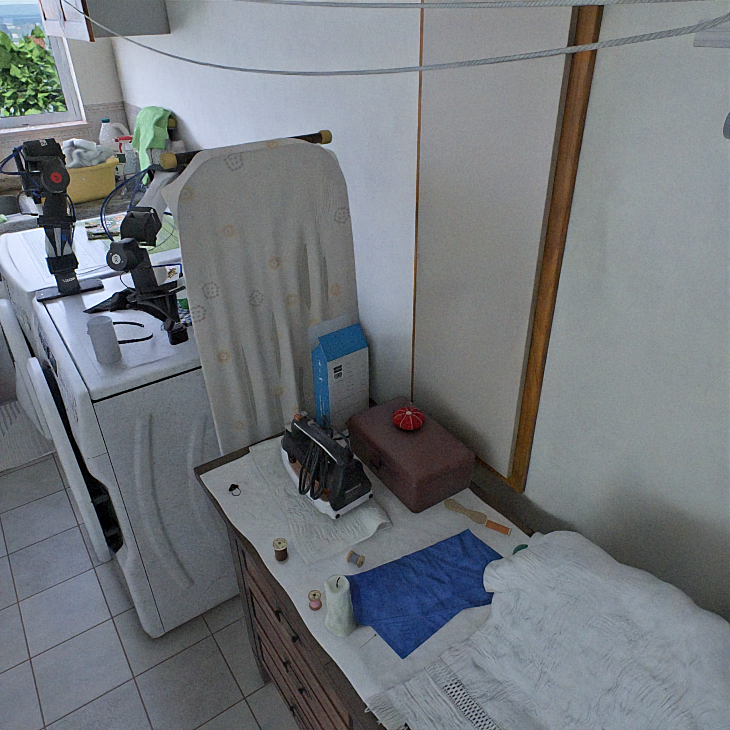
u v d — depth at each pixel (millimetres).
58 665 1854
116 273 2045
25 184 1614
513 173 1126
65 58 3156
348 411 1593
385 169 1513
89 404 1439
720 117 833
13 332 2108
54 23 2698
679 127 883
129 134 3394
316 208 1513
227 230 1402
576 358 1185
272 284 1524
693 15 821
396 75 1367
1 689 1792
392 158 1475
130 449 1557
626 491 1184
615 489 1206
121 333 1669
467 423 1499
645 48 888
